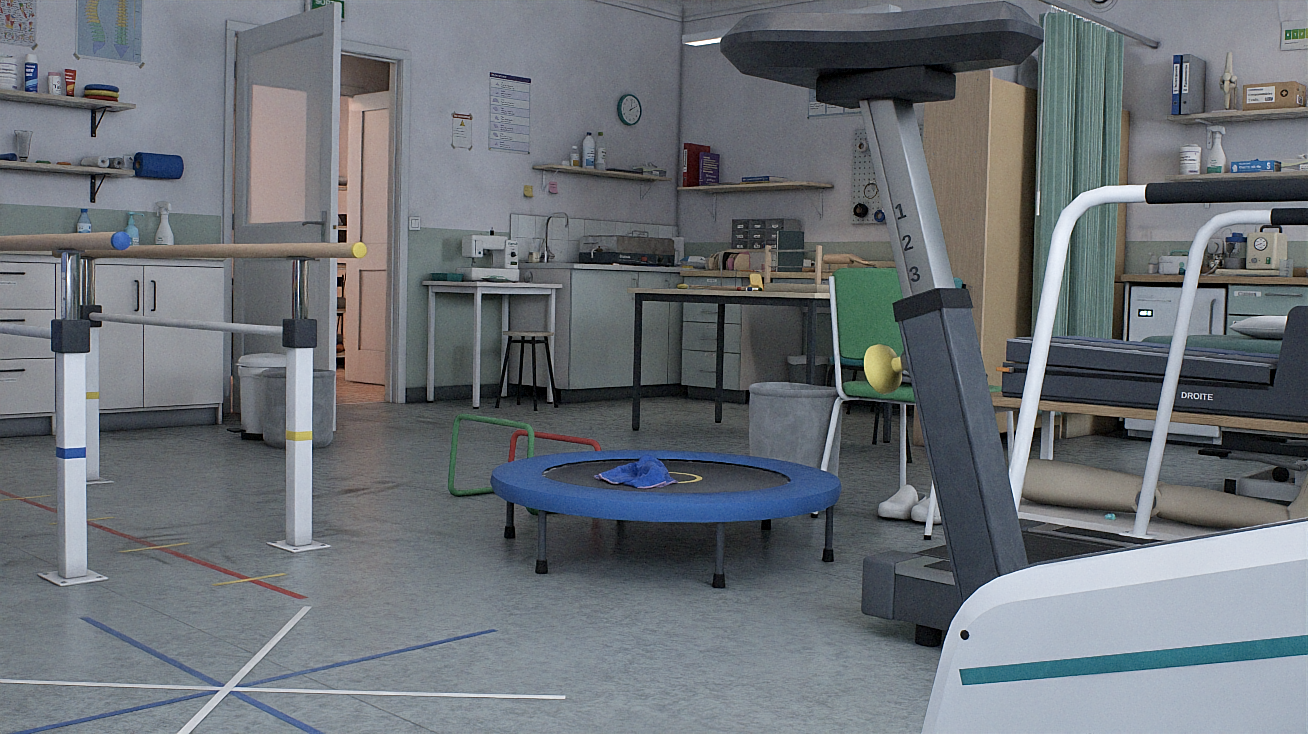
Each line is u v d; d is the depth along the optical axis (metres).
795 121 8.767
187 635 2.653
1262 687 0.915
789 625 2.873
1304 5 6.478
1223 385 3.253
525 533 3.856
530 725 2.177
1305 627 0.894
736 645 2.701
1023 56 1.114
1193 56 6.677
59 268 5.791
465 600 3.024
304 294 3.527
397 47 7.655
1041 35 1.106
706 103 9.316
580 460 3.913
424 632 2.737
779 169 8.874
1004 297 6.187
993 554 1.107
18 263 5.655
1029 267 6.357
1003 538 1.115
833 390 4.317
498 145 8.265
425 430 6.430
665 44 9.342
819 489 3.419
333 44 6.094
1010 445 4.205
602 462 3.933
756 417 4.370
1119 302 7.165
